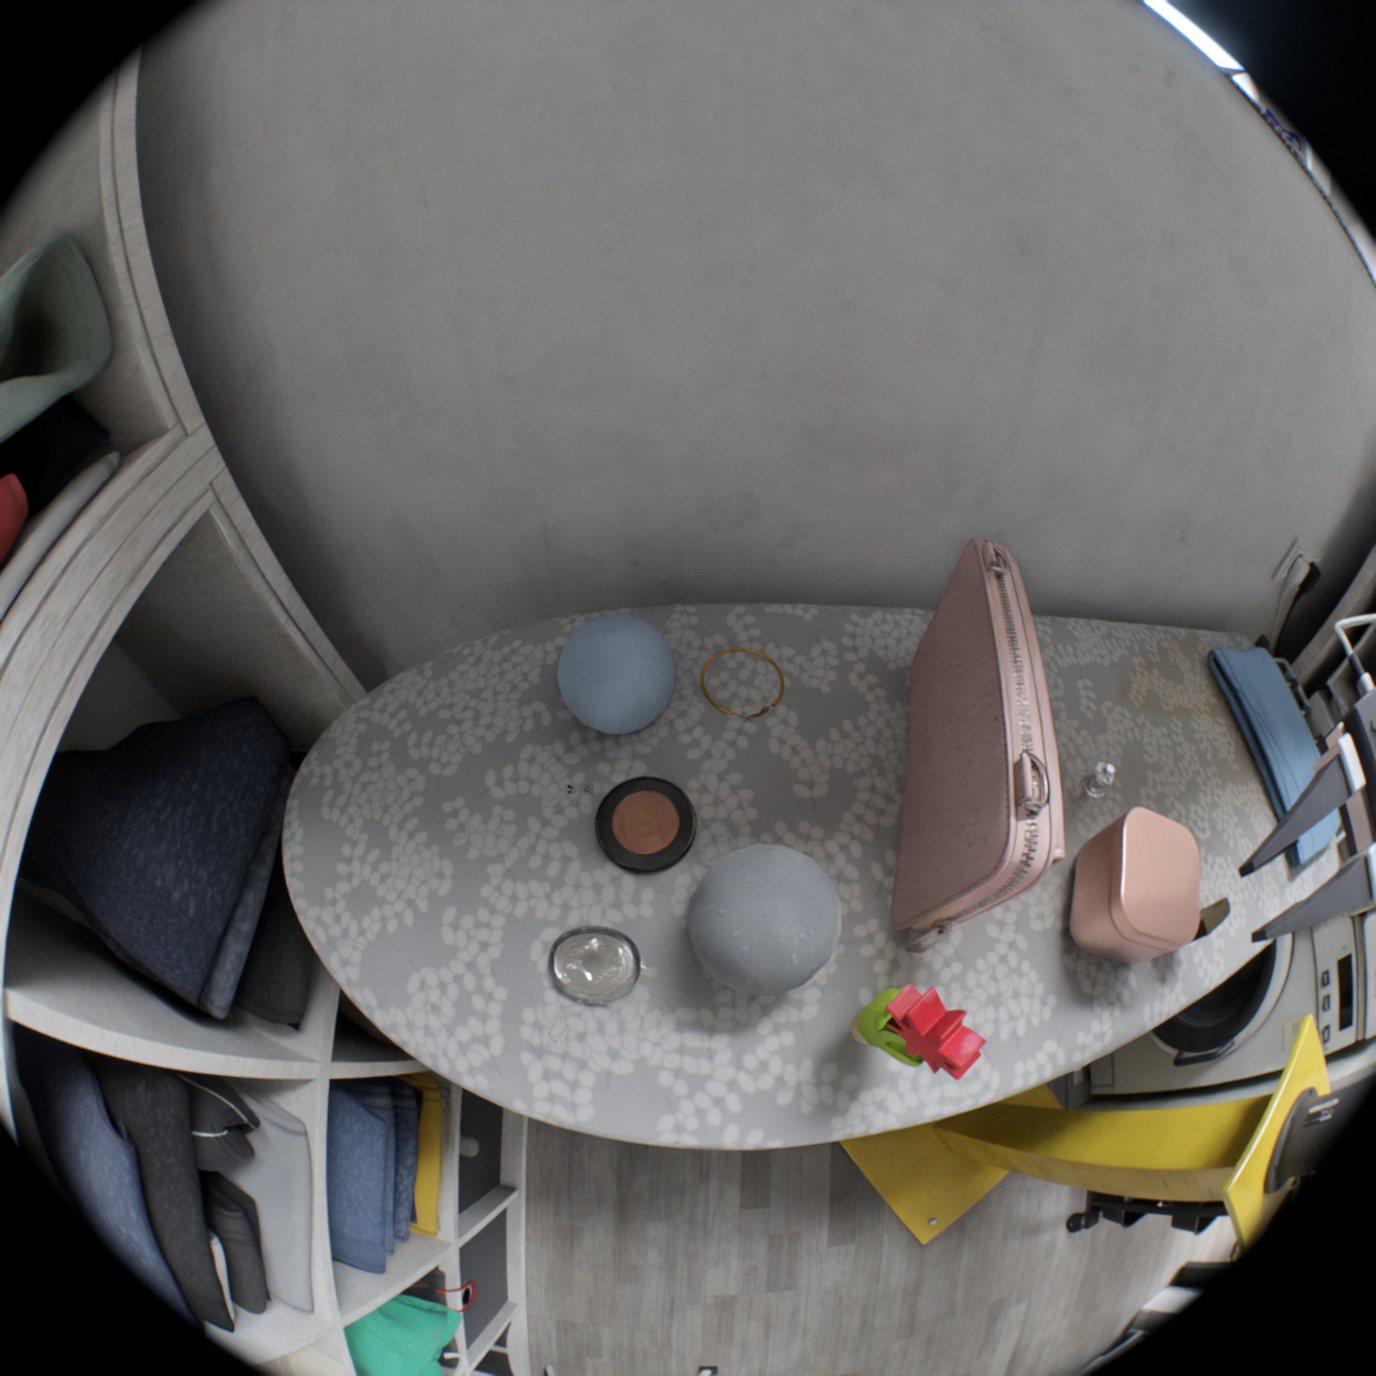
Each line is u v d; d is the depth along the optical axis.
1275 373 0.151
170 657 0.356
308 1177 0.185
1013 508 0.333
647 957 0.231
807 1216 0.582
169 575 0.267
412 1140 0.385
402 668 0.517
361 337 0.240
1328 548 0.250
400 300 0.226
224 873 0.252
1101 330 0.205
